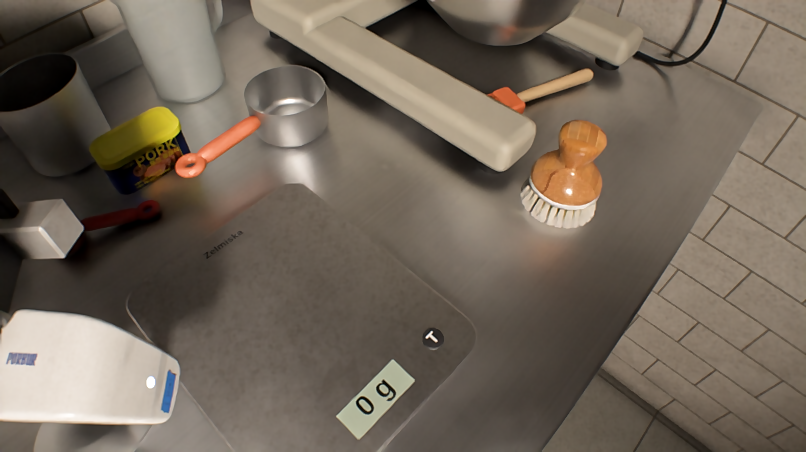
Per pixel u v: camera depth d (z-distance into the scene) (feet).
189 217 1.604
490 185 1.715
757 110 2.031
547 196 1.536
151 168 1.663
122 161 1.555
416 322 1.298
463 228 1.592
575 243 1.559
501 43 1.817
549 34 2.227
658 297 3.305
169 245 1.530
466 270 1.489
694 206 1.667
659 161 1.807
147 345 0.812
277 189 1.593
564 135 1.432
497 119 1.644
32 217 0.817
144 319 1.287
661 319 3.401
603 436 3.906
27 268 1.460
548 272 1.488
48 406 0.666
